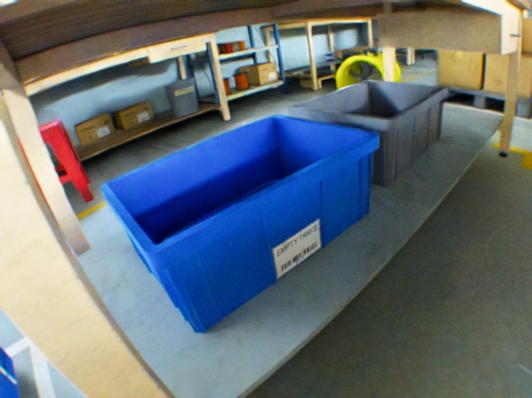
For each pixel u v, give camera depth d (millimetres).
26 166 141
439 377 525
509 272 712
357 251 626
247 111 2663
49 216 155
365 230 682
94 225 1280
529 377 459
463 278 736
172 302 570
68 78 1576
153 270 594
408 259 839
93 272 679
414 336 624
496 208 965
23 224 124
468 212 976
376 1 678
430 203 733
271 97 3068
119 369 186
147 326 522
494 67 1794
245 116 2511
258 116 2445
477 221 925
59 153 1359
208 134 2212
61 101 2099
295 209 550
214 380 418
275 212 518
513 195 1014
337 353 626
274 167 921
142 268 673
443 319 644
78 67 1596
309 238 608
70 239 730
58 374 620
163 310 554
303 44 3677
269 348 459
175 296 451
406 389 522
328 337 667
